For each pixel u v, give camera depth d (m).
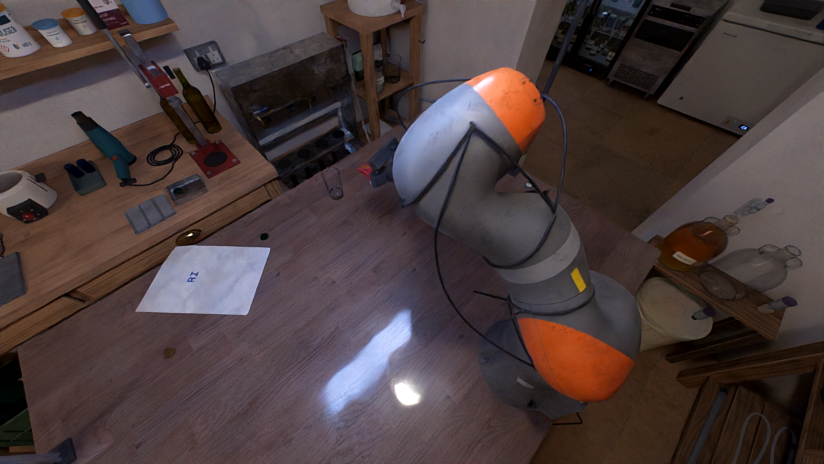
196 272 1.012
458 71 1.839
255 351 0.865
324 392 0.804
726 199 1.233
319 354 0.860
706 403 1.392
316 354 0.860
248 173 1.307
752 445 1.309
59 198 1.225
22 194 1.104
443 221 0.381
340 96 1.882
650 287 1.525
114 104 1.312
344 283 0.988
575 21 0.816
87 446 0.741
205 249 1.064
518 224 0.391
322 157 2.022
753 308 1.288
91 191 1.239
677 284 1.535
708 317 1.435
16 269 1.025
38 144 1.228
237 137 1.450
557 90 3.308
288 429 0.757
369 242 1.081
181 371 0.836
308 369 0.837
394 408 0.782
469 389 0.807
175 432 0.755
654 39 2.819
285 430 0.756
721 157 1.374
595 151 2.721
